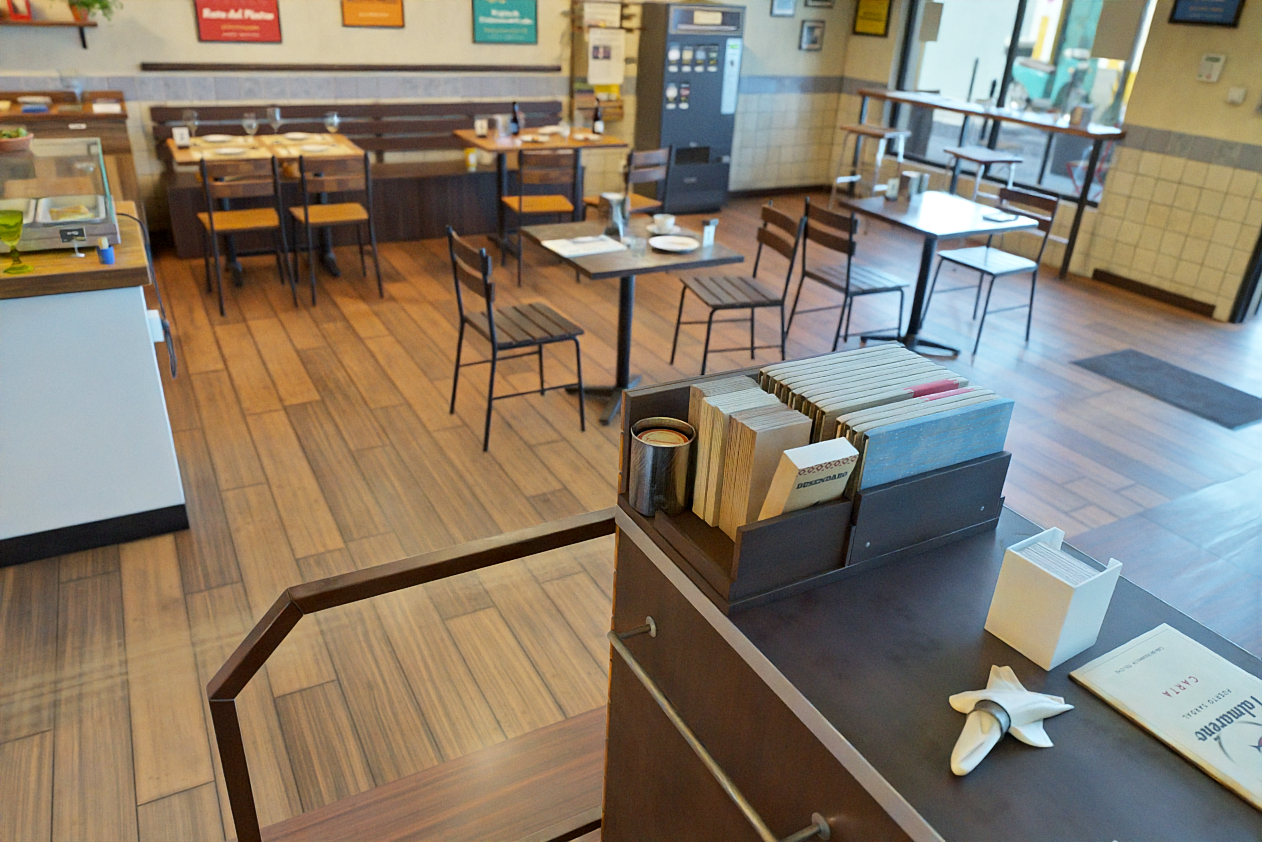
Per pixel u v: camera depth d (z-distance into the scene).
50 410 2.667
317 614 2.656
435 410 3.920
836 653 1.158
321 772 2.139
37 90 5.318
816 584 1.279
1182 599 2.941
